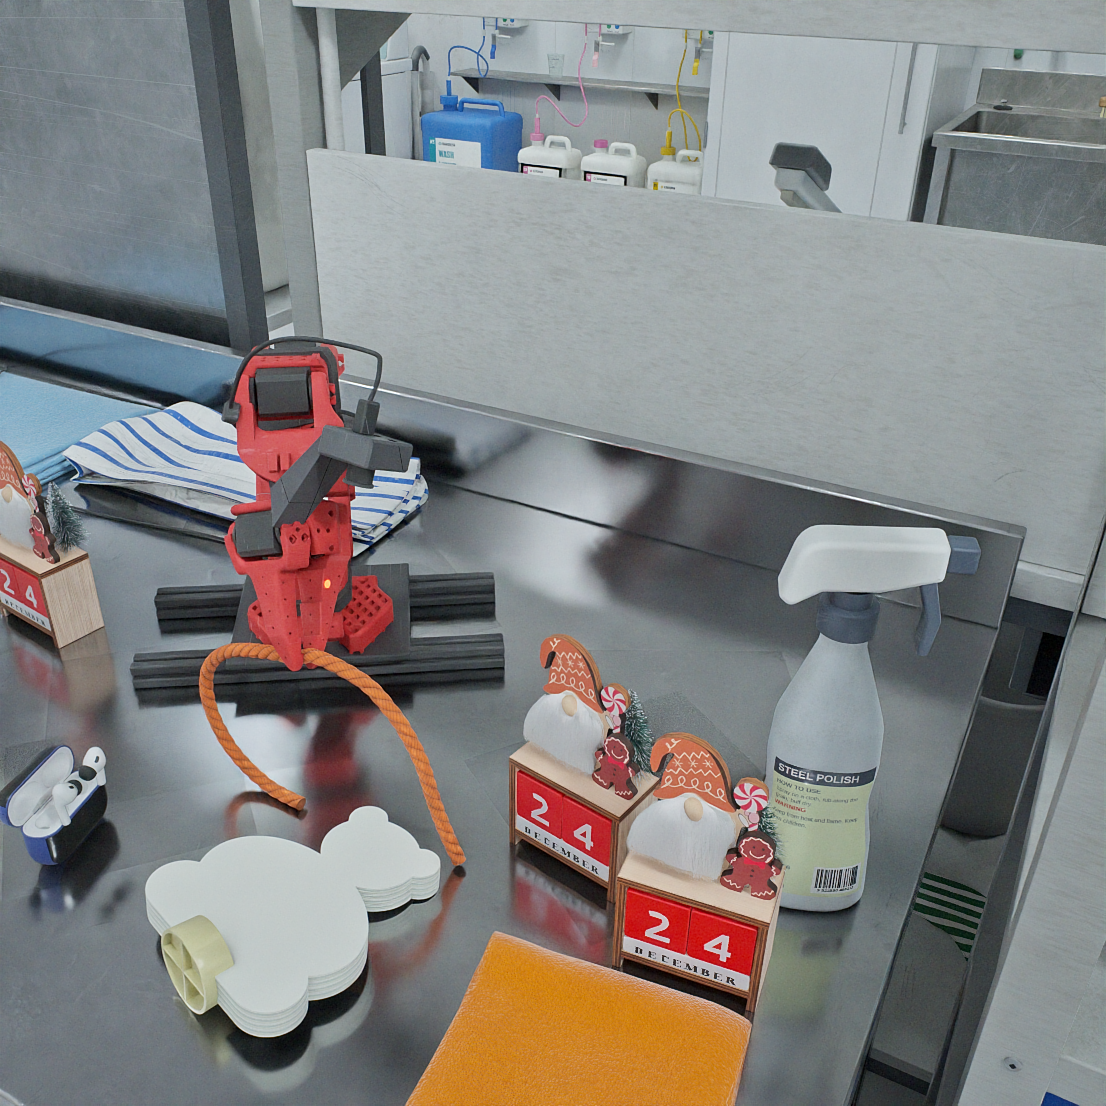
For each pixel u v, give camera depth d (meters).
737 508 0.982
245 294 1.239
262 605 0.632
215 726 0.729
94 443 1.113
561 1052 0.556
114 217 1.281
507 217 1.045
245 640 0.839
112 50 1.173
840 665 0.575
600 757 0.630
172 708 0.808
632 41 3.707
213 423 1.190
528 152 3.683
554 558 1.007
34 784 0.672
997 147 2.757
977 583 0.906
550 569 0.989
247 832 0.700
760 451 1.027
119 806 0.719
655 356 1.035
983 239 0.855
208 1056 0.563
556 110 3.943
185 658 0.832
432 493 1.116
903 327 0.914
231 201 1.187
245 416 0.638
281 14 1.062
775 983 0.607
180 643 0.881
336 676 0.843
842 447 0.986
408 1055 0.565
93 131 1.237
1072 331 0.854
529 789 0.662
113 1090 0.546
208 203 1.204
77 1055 0.562
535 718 0.644
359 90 3.627
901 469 0.969
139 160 1.224
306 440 0.639
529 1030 0.565
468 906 0.651
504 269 1.071
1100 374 0.858
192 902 0.611
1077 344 0.856
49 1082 0.549
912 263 0.888
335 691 0.829
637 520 1.040
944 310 0.892
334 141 1.126
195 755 0.764
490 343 1.118
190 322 1.298
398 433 1.134
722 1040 0.557
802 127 2.981
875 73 2.837
